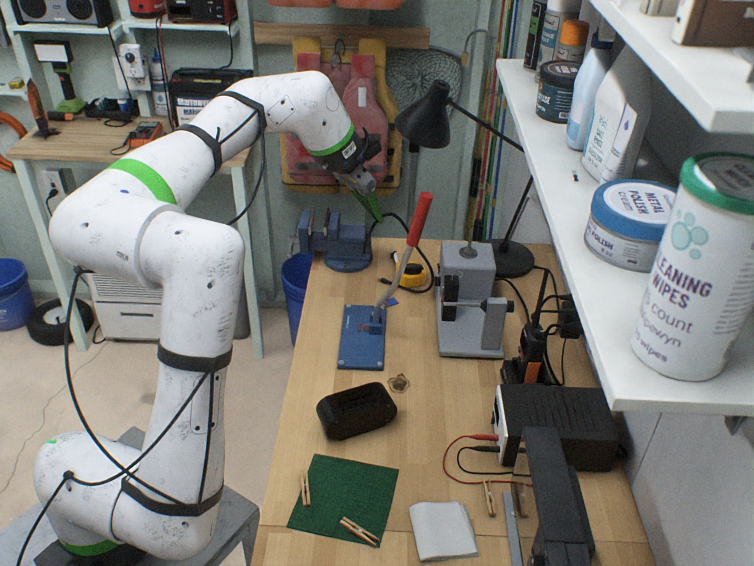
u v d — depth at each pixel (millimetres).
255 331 2603
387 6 1898
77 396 2508
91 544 1052
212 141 1085
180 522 934
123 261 869
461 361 1408
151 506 927
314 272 1660
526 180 2166
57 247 910
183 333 870
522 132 1165
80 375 2598
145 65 2274
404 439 1233
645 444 1109
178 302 861
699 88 500
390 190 2421
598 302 771
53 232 903
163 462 912
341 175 1339
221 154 1106
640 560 1046
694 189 571
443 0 2238
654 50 583
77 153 2174
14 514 2095
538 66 1351
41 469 997
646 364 685
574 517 885
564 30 1233
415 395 1325
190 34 2339
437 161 2600
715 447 877
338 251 1658
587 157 1030
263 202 2641
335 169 1265
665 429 1033
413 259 1716
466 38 2311
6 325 2780
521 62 1476
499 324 1364
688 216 587
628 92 922
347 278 1642
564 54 1251
